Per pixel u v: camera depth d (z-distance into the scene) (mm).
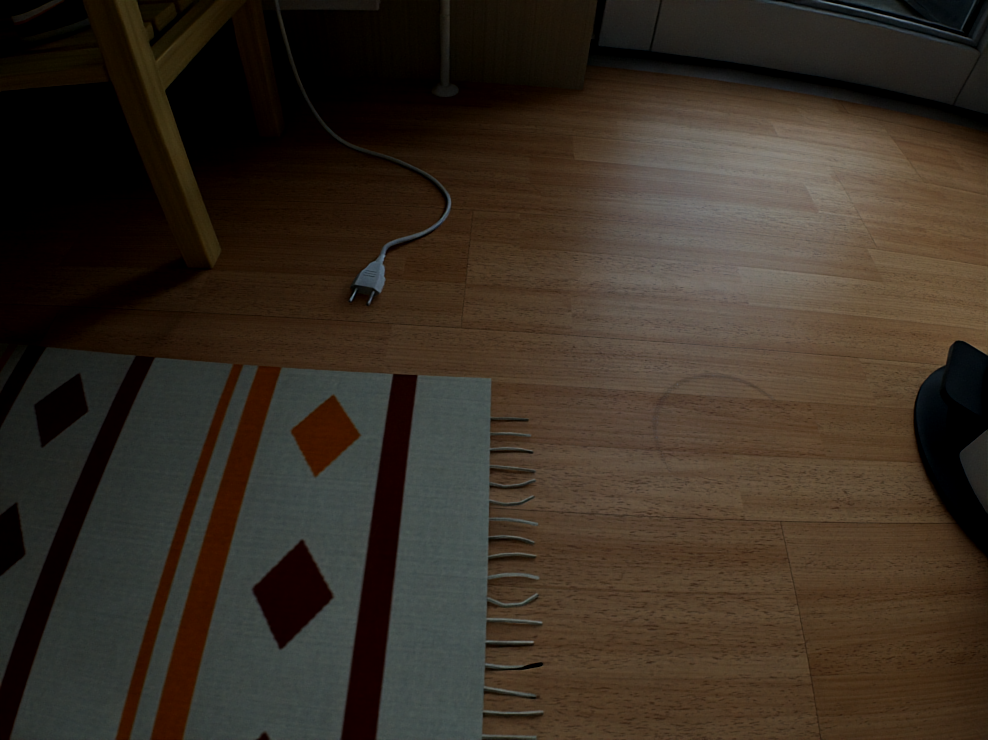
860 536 470
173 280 620
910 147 889
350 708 378
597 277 646
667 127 854
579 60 872
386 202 711
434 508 470
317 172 746
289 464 488
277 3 650
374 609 420
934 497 494
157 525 448
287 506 465
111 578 420
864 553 461
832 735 375
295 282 623
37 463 473
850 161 838
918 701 386
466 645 408
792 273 668
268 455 492
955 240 737
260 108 758
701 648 414
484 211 707
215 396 526
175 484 471
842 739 373
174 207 563
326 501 470
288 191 720
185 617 407
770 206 747
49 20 462
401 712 378
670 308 622
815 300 642
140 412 511
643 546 462
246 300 605
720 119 882
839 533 472
